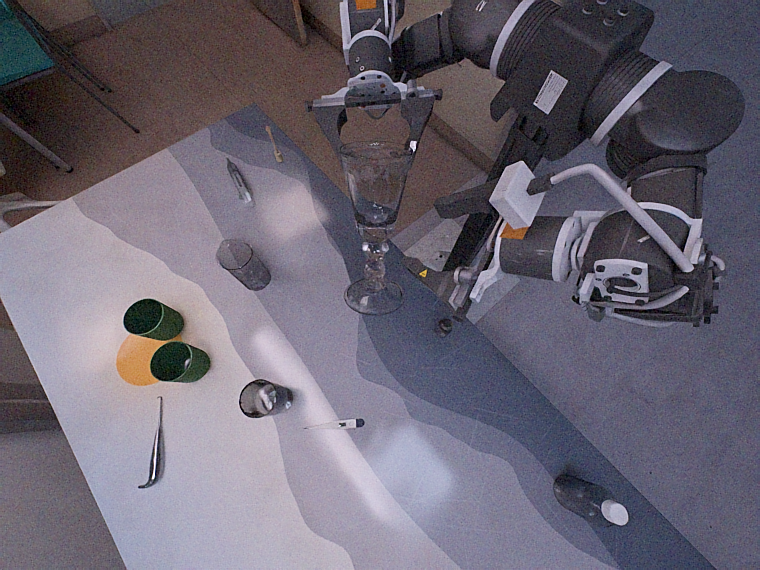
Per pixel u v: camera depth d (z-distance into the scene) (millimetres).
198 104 2006
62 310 708
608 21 353
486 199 320
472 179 1829
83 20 2133
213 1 2399
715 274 339
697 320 306
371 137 1933
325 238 788
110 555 766
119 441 614
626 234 212
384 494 590
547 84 411
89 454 606
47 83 2045
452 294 282
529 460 615
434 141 1931
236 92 2052
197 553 553
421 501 587
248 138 903
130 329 616
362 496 588
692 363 1461
